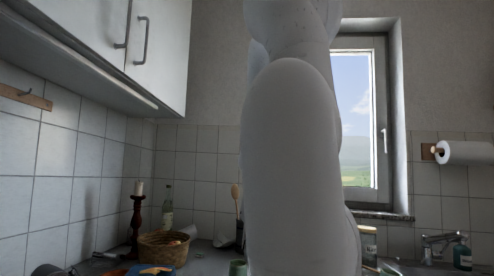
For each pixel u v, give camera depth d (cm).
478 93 120.3
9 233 62.5
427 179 119.1
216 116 140.9
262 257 17.9
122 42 63.6
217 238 126.4
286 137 17.5
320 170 16.3
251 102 20.3
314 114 17.0
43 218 72.7
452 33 125.3
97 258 90.1
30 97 67.0
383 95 138.4
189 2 115.7
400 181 127.1
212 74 144.1
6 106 61.2
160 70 86.8
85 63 56.3
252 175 19.4
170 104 96.5
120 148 111.7
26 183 67.1
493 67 120.5
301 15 26.4
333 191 16.1
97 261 90.1
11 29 45.8
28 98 66.4
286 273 16.4
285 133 17.6
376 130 137.0
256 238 18.5
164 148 142.8
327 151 16.5
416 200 118.9
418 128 123.2
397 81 132.5
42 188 72.2
